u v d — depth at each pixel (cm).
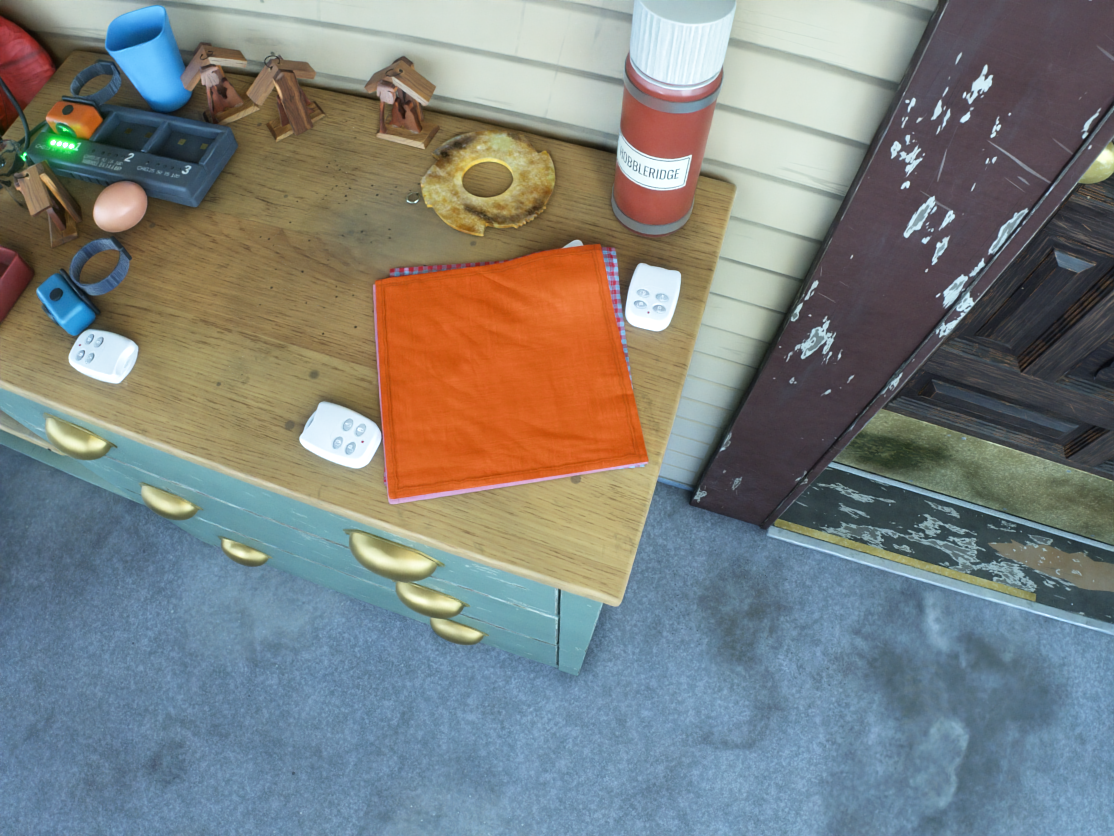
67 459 141.9
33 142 68.9
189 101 74.9
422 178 69.3
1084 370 100.1
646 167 58.9
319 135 72.4
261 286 64.9
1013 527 143.7
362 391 60.7
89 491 145.8
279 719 128.6
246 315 63.7
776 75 58.8
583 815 122.8
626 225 66.5
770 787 124.7
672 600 138.6
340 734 127.9
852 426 98.1
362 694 130.9
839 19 52.2
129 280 65.3
